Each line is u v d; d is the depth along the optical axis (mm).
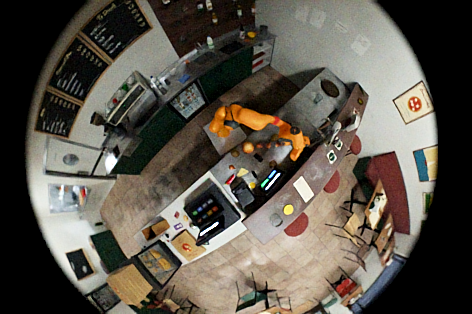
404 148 529
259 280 1473
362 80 858
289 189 831
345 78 1117
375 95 778
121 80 1042
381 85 599
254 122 690
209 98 2060
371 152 1310
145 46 940
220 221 766
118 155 1354
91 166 1395
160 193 2073
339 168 1768
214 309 1272
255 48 1818
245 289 1436
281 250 1603
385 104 674
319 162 839
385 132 855
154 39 945
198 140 2199
